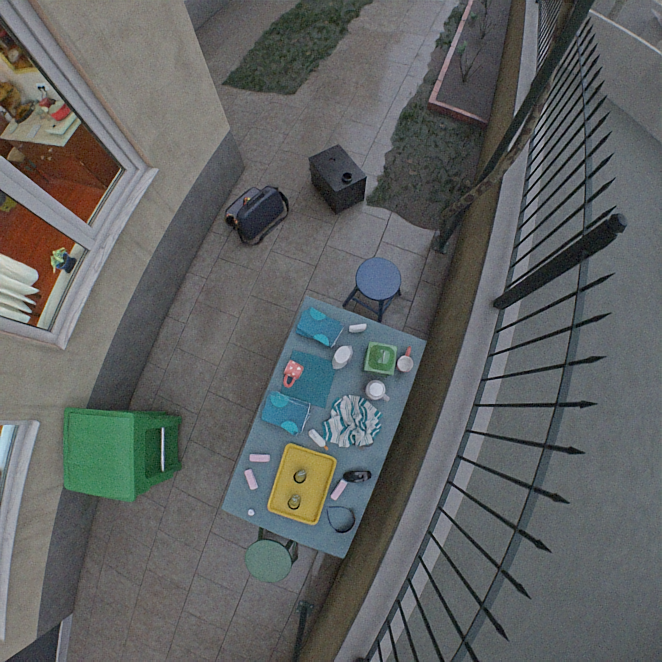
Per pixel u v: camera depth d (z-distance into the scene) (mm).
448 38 3186
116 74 1125
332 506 1505
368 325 1683
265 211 2416
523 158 1673
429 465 1346
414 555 1264
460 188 2686
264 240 2584
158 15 1121
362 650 1164
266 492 1518
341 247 2568
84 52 908
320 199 2659
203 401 2331
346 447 1564
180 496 2186
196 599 2015
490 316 1476
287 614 2006
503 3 3413
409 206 2643
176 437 2254
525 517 695
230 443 2271
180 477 2215
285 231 2599
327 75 2998
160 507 2164
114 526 2118
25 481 1375
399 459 1847
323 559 2103
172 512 2159
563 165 1120
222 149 2282
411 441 1752
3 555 1224
